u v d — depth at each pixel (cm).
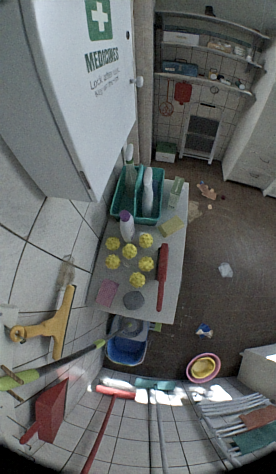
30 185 25.1
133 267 67.2
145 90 116.1
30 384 19.5
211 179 195.7
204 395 64.4
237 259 148.0
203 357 99.4
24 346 22.4
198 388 77.8
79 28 7.4
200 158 214.0
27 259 26.8
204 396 63.5
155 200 81.6
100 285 63.7
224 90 118.8
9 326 18.1
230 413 36.5
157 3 42.5
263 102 87.5
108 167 30.0
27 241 26.7
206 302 131.1
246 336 110.3
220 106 138.4
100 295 59.1
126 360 93.5
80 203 47.5
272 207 176.2
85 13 6.0
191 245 156.9
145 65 92.4
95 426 28.8
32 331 20.0
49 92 10.2
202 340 114.3
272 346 88.2
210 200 180.8
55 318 29.4
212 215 171.7
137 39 69.4
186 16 49.7
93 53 12.2
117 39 15.2
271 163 140.6
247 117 122.5
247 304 125.9
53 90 10.1
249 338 108.7
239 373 84.8
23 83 8.7
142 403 58.0
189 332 119.0
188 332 119.1
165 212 78.9
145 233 74.1
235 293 132.4
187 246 156.7
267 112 92.5
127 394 60.6
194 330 119.5
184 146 207.3
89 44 10.6
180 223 72.8
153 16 53.0
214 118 155.4
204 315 125.5
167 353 110.6
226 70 96.7
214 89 121.8
